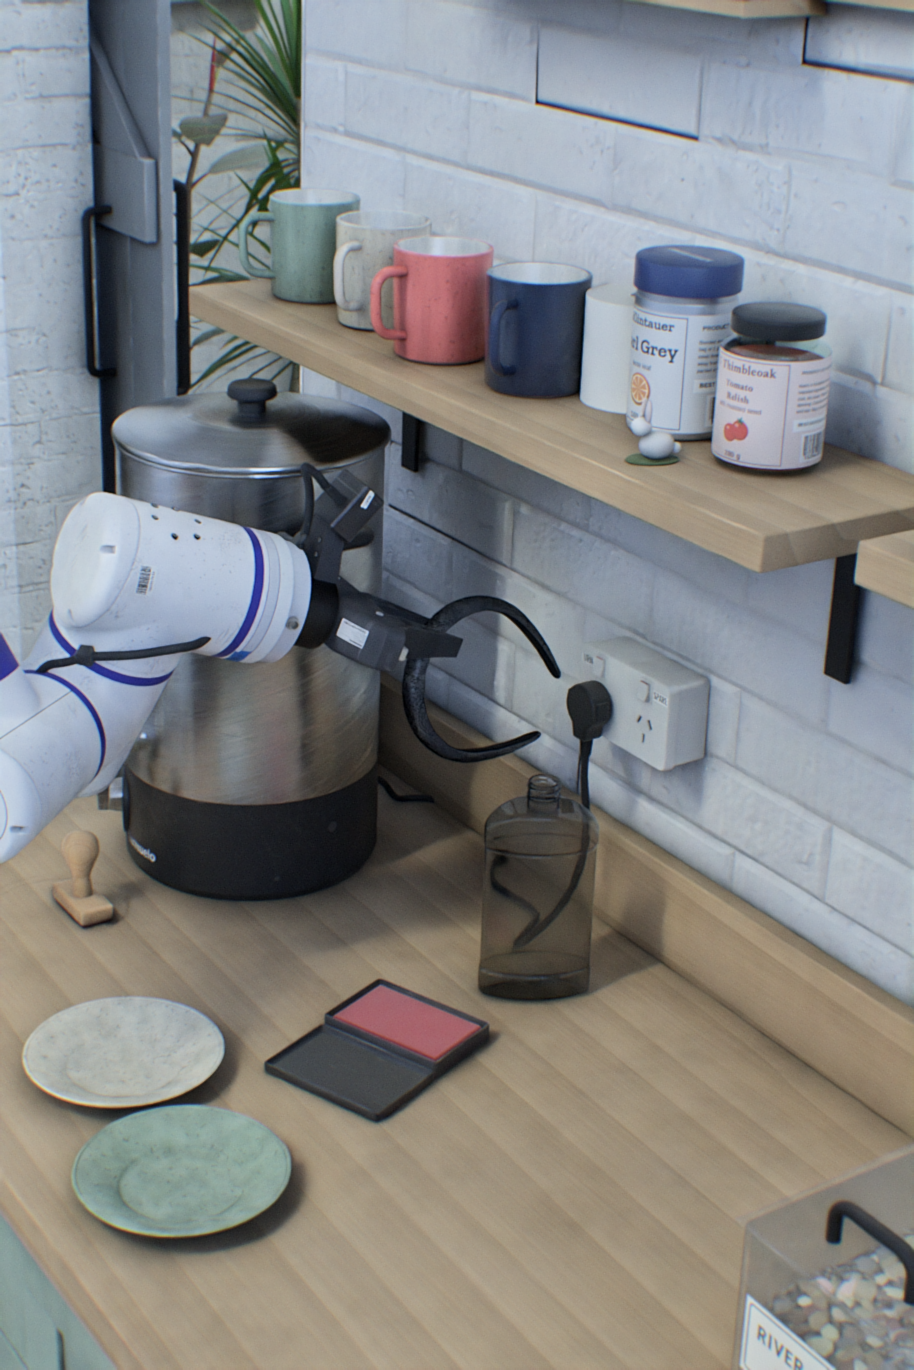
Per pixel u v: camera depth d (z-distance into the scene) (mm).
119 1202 1448
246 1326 1348
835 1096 1606
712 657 1686
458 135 1846
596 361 1573
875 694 1536
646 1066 1636
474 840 1979
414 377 1652
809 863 1633
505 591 1917
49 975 1734
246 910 1844
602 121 1679
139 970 1746
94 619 1505
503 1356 1329
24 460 3294
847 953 1615
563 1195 1483
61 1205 1456
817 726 1599
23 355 3235
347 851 1884
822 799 1607
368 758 1881
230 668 1770
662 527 1407
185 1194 1464
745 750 1673
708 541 1369
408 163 1919
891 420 1470
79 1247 1415
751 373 1413
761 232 1546
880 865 1564
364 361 1693
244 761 1803
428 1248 1425
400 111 1915
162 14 3014
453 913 1850
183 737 1806
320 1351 1328
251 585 1547
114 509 1503
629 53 1633
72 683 1525
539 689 1902
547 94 1729
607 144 1676
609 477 1445
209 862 1843
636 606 1756
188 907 1846
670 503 1395
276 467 1705
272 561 1563
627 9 1624
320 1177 1494
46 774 1448
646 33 1614
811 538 1348
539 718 1910
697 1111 1582
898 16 1397
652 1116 1575
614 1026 1688
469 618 1983
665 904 1761
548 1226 1451
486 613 1951
